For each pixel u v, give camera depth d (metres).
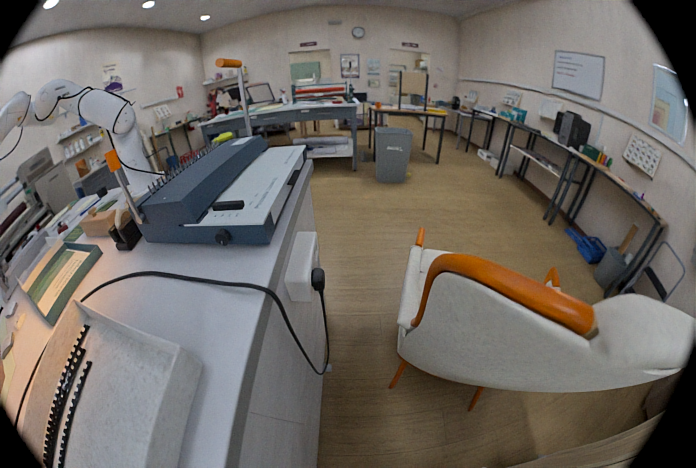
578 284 1.074
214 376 0.176
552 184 2.016
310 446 0.496
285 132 4.796
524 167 2.526
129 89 2.146
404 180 2.480
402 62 6.340
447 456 0.526
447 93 4.466
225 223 0.308
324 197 2.275
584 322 0.084
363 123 4.866
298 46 3.968
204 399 0.154
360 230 1.805
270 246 0.340
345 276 1.424
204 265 0.309
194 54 3.566
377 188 2.396
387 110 2.562
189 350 0.196
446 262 0.257
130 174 0.492
